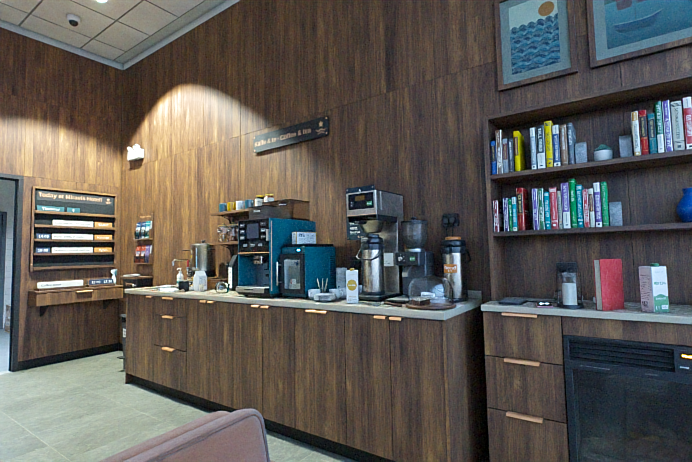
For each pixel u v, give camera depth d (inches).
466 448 80.85
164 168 181.19
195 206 165.66
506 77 93.12
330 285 112.12
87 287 182.74
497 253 87.19
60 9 162.17
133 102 201.16
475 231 96.49
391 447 81.11
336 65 124.24
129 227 198.19
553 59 87.36
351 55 120.94
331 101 124.82
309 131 128.71
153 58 191.18
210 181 160.26
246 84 149.54
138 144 196.32
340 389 89.22
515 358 75.33
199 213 163.79
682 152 67.05
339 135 122.38
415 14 108.61
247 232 112.22
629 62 79.71
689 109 67.40
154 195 185.36
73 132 188.51
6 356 192.32
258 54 146.22
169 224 176.78
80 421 113.36
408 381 79.49
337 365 89.99
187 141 171.15
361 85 118.28
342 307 88.97
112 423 111.51
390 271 102.85
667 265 74.91
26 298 170.28
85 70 194.30
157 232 182.45
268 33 143.48
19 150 171.14
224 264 152.79
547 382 71.96
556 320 71.53
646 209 77.12
